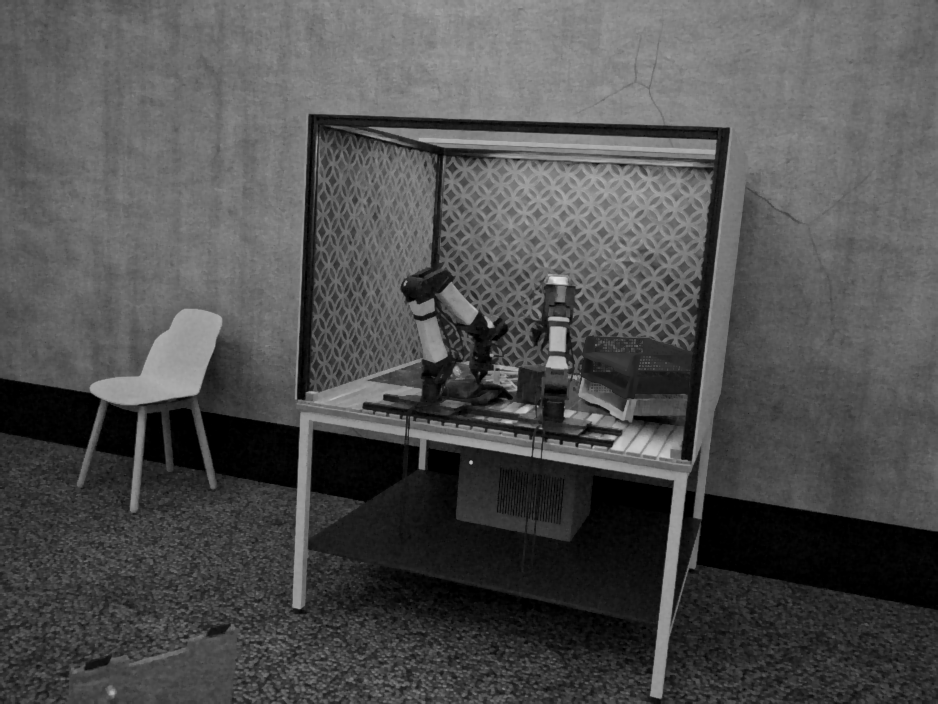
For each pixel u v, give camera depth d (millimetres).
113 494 3839
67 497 3762
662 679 2444
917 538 3228
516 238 3535
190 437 4254
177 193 4106
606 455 2410
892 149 3097
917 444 3189
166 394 3882
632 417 2735
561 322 2651
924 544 3222
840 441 3275
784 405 3325
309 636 2705
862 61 3093
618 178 3366
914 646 2929
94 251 4307
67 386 4470
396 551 2842
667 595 2410
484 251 3589
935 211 3076
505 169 3516
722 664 2714
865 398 3228
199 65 3981
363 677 2492
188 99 4022
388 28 3660
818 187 3191
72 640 2581
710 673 2654
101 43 4141
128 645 2575
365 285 3094
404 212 3336
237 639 2656
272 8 3825
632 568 2841
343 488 4007
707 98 3279
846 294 3205
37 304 4468
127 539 3356
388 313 3308
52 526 3431
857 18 3082
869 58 3085
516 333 3585
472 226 3594
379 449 3920
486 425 2536
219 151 4002
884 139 3101
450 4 3560
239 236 4024
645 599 2612
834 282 3214
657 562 2907
